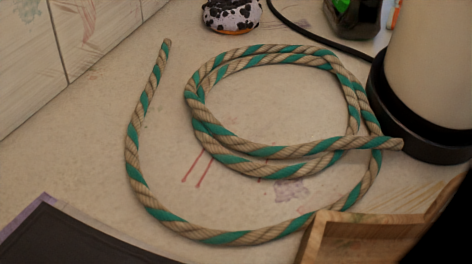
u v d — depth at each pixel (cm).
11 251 15.2
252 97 29.3
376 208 14.8
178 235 17.1
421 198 13.5
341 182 18.2
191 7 48.7
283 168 19.9
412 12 19.8
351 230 12.7
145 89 30.8
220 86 31.5
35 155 24.6
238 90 30.5
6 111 26.3
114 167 23.3
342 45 33.0
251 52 35.2
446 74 15.6
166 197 20.3
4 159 24.0
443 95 15.7
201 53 37.3
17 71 27.3
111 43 39.3
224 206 18.9
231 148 23.9
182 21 45.0
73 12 33.0
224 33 40.5
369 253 11.3
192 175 21.9
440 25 16.2
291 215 16.9
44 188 21.3
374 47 32.8
